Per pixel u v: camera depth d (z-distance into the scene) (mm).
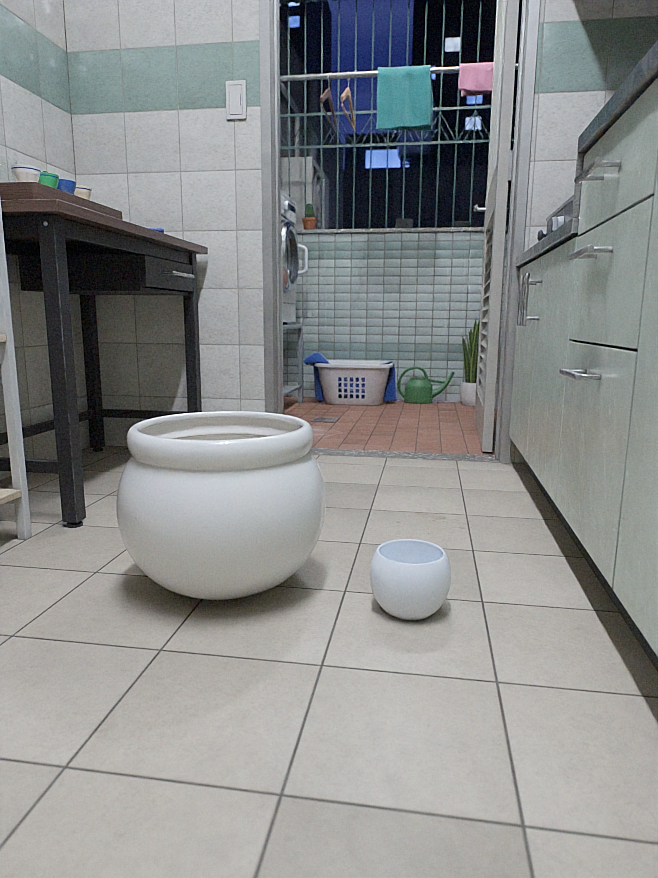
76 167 2191
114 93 2120
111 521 1507
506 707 796
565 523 1479
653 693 829
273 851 579
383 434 2664
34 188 1357
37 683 841
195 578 984
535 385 1622
